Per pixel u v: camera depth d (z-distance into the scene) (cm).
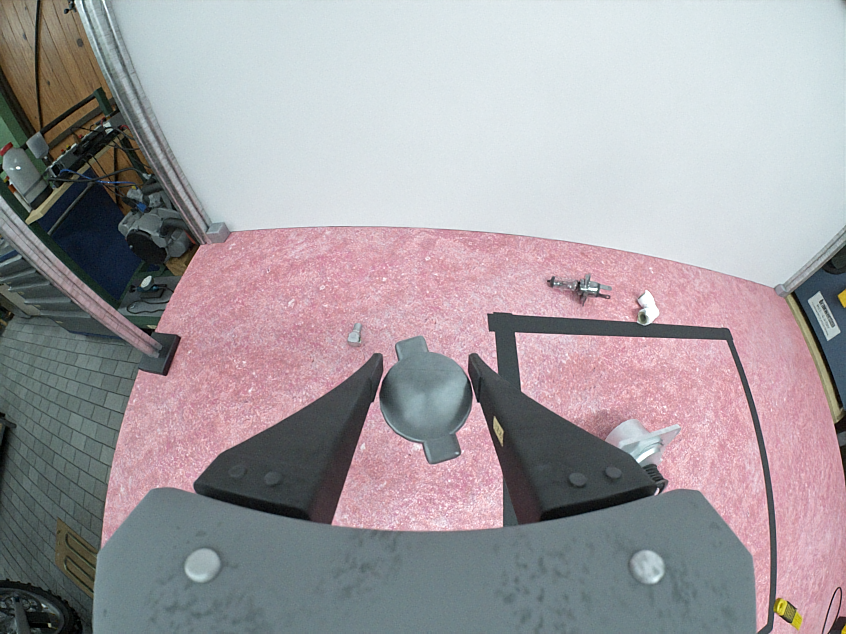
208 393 27.6
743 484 21.4
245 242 40.6
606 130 25.7
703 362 31.8
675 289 39.2
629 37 15.5
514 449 6.7
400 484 24.5
